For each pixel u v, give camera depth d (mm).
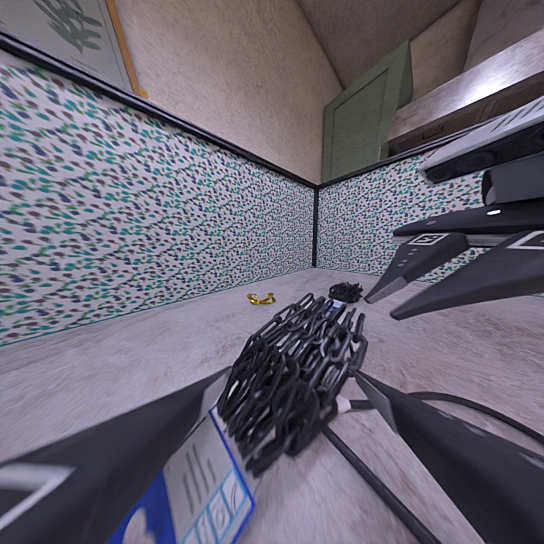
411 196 480
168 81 433
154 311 340
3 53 188
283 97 714
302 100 800
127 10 359
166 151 316
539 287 62
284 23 639
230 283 498
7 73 192
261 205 518
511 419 116
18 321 236
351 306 337
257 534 76
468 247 103
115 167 272
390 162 485
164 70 423
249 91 598
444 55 738
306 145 897
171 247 359
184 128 323
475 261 78
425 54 779
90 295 284
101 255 283
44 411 136
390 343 213
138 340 236
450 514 80
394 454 103
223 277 474
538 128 62
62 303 263
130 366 185
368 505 83
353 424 120
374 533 75
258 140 671
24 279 232
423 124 570
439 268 477
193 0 433
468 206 402
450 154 88
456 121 563
